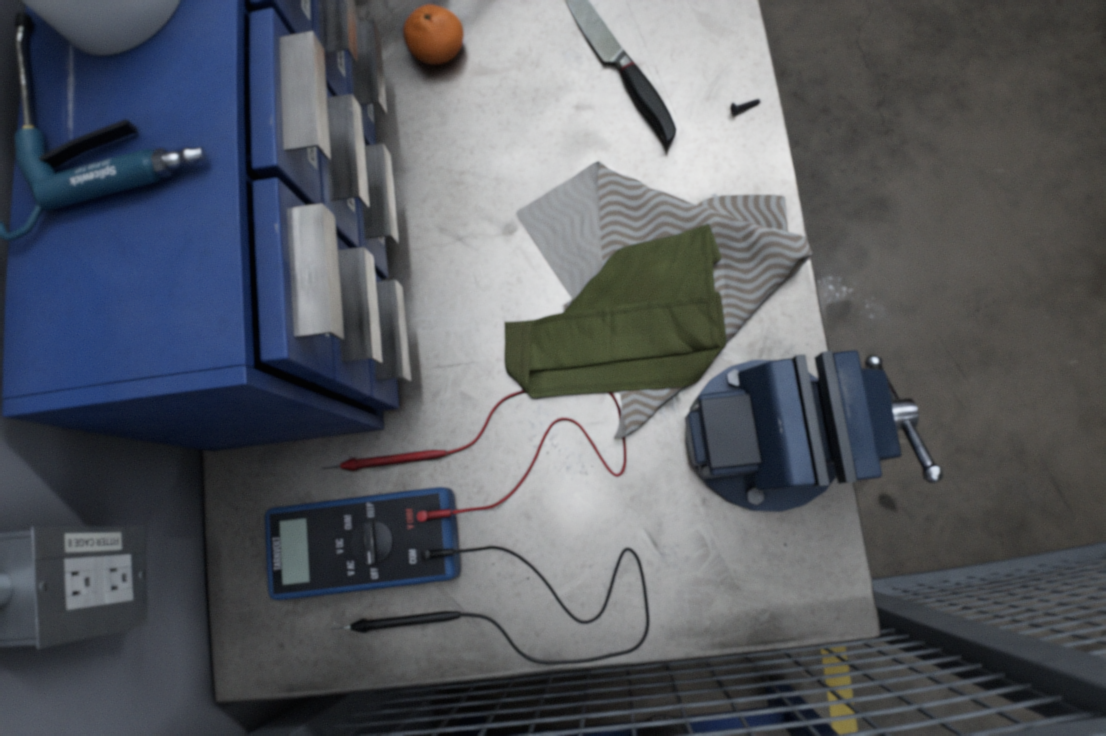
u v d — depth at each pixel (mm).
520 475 688
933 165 1633
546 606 666
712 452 578
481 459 694
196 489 708
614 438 687
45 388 451
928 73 1672
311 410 555
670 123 717
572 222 725
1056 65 1652
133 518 604
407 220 741
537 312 714
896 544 1503
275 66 496
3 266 485
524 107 752
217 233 459
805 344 688
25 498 482
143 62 486
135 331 452
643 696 781
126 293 457
